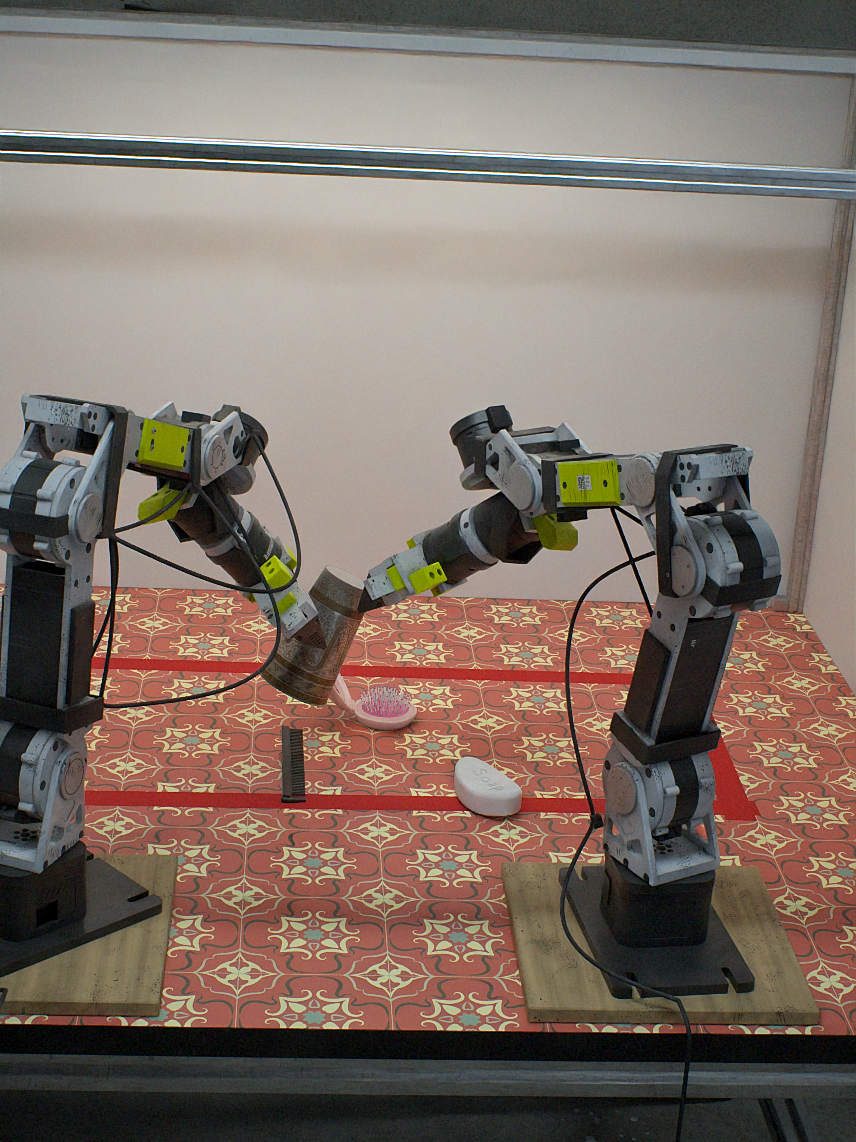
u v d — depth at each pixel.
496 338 2.430
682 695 1.659
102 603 2.465
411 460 2.481
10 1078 1.627
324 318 2.408
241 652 2.343
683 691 1.657
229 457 1.862
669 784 1.674
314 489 2.487
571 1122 2.735
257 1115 2.711
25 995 1.609
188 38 1.986
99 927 1.696
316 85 2.307
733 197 2.384
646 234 2.394
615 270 2.408
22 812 1.654
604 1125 2.732
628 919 1.705
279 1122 2.699
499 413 1.861
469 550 1.865
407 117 2.326
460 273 2.398
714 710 2.260
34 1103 2.707
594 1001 1.648
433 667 2.333
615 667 2.363
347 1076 1.650
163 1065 1.633
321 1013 1.636
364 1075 1.653
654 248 2.401
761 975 1.700
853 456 2.357
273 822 1.947
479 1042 1.629
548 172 1.377
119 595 2.493
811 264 2.419
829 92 2.344
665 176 1.382
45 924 1.681
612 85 2.327
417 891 1.835
